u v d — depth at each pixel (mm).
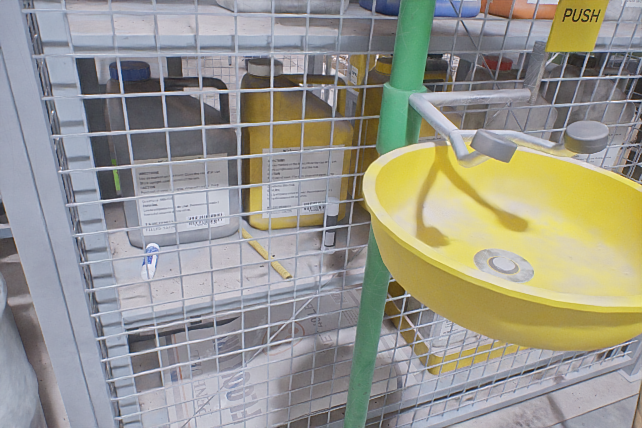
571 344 357
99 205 676
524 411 1452
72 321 734
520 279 463
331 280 951
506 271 475
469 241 521
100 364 792
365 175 470
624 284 459
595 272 480
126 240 1016
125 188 923
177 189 949
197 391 1223
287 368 1196
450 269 344
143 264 909
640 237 478
